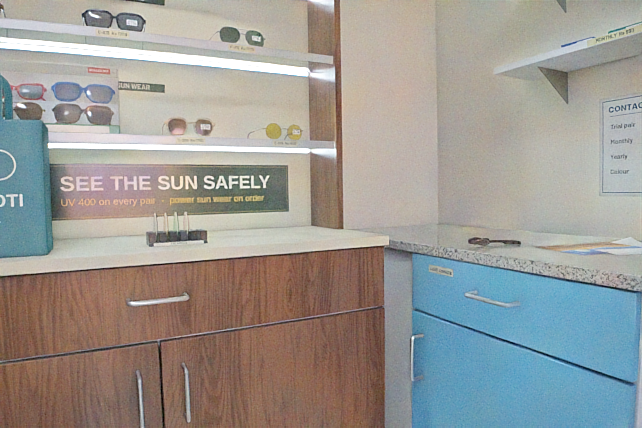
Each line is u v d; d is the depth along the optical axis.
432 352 1.093
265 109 1.404
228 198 1.361
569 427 0.765
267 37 1.396
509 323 0.882
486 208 1.537
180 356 0.922
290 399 1.040
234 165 1.366
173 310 0.913
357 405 1.126
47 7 1.120
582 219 1.224
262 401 1.009
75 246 0.992
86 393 0.842
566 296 0.768
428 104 1.719
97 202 1.197
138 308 0.882
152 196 1.261
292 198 1.458
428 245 1.086
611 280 0.690
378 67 1.609
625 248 0.934
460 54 1.612
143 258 0.873
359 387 1.127
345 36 1.543
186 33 1.284
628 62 1.090
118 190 1.220
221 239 1.100
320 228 1.380
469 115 1.588
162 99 1.263
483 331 0.944
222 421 0.968
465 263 0.985
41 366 0.805
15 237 0.822
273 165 1.423
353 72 1.563
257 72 1.387
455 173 1.664
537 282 0.821
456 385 1.020
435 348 1.082
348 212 1.576
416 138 1.699
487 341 0.933
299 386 1.050
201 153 1.319
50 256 0.831
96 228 1.198
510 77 1.421
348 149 1.566
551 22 1.278
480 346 0.951
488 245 1.051
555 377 0.790
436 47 1.724
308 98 1.469
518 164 1.410
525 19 1.357
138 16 1.082
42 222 0.841
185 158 1.299
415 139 1.697
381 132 1.626
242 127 1.373
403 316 1.225
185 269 0.921
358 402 1.127
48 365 0.810
